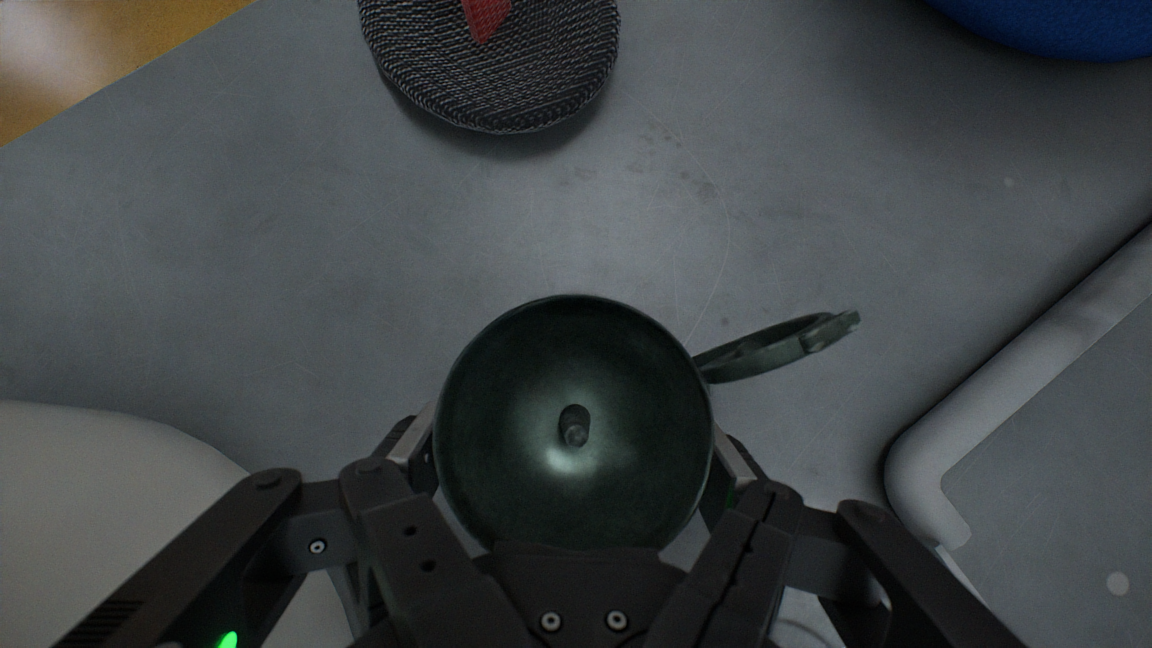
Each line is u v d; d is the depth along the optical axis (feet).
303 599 0.519
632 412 0.496
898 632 0.259
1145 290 0.589
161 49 3.194
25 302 0.626
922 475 0.561
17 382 0.615
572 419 0.417
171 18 3.219
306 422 0.615
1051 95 0.680
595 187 0.655
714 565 0.240
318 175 0.650
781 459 0.620
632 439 0.492
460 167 0.655
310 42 0.670
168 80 0.661
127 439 0.499
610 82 0.671
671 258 0.646
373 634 0.209
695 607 0.203
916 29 0.687
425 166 0.654
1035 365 0.578
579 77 0.598
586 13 0.617
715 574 0.234
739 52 0.679
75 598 0.323
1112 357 0.641
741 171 0.660
